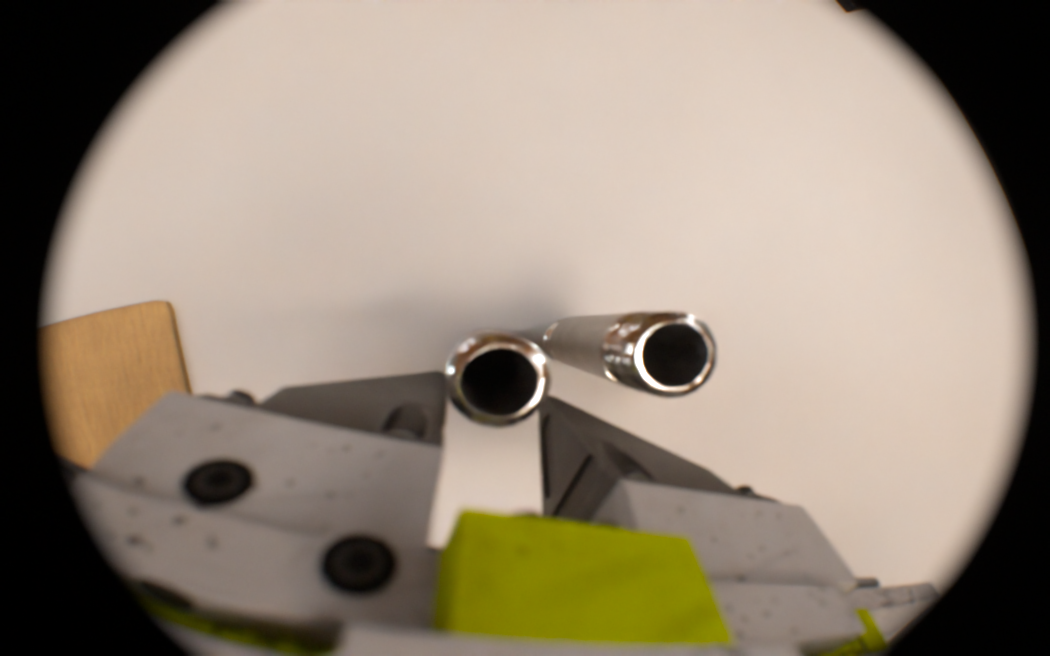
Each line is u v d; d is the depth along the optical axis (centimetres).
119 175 18.0
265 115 19.1
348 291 20.2
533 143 21.4
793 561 6.6
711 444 23.8
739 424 24.0
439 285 20.9
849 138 24.6
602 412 22.6
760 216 23.7
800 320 24.4
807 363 24.6
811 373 24.7
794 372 24.5
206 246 19.0
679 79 22.6
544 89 21.4
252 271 19.4
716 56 22.9
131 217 18.2
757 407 24.2
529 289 21.7
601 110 21.9
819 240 24.4
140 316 18.2
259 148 19.2
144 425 5.1
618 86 22.0
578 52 21.6
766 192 23.7
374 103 20.0
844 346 25.0
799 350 24.5
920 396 26.4
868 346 25.4
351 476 5.6
